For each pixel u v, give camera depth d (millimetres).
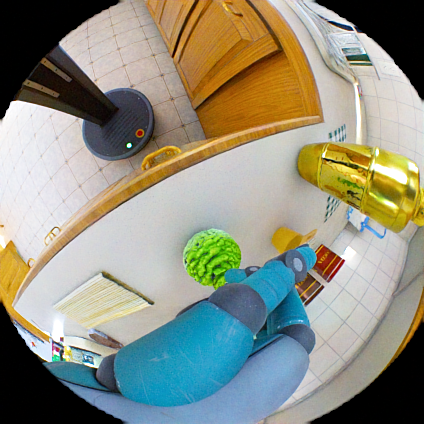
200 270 127
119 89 423
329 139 208
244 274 93
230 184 162
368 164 83
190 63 407
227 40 192
